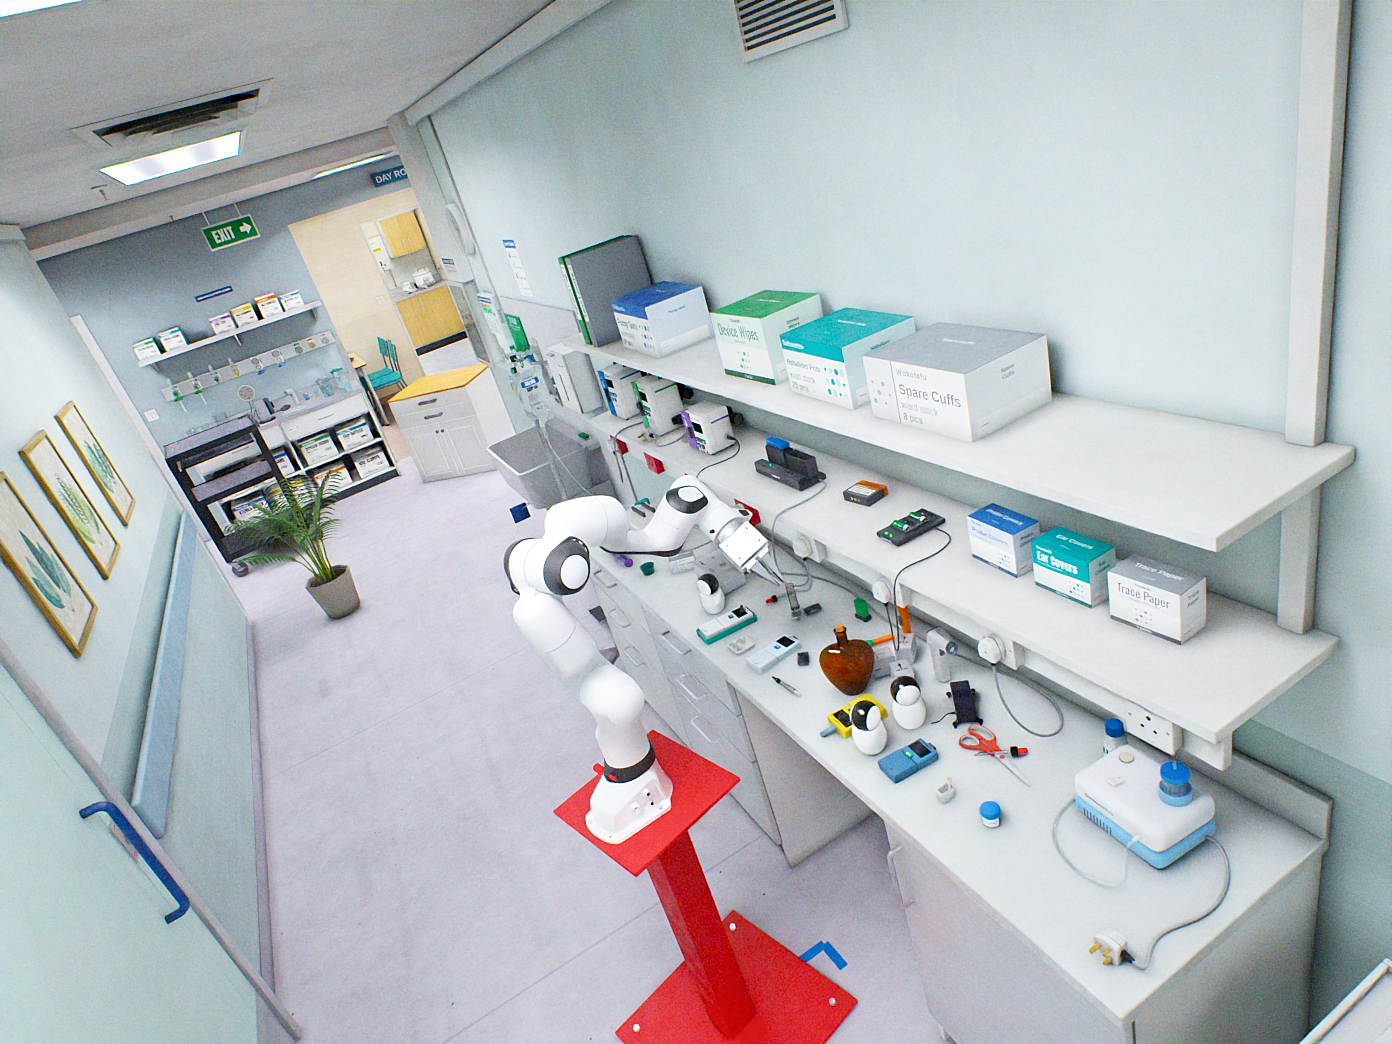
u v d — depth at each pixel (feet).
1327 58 3.294
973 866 5.433
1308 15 3.288
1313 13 3.271
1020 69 4.583
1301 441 4.028
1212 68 3.757
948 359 5.108
